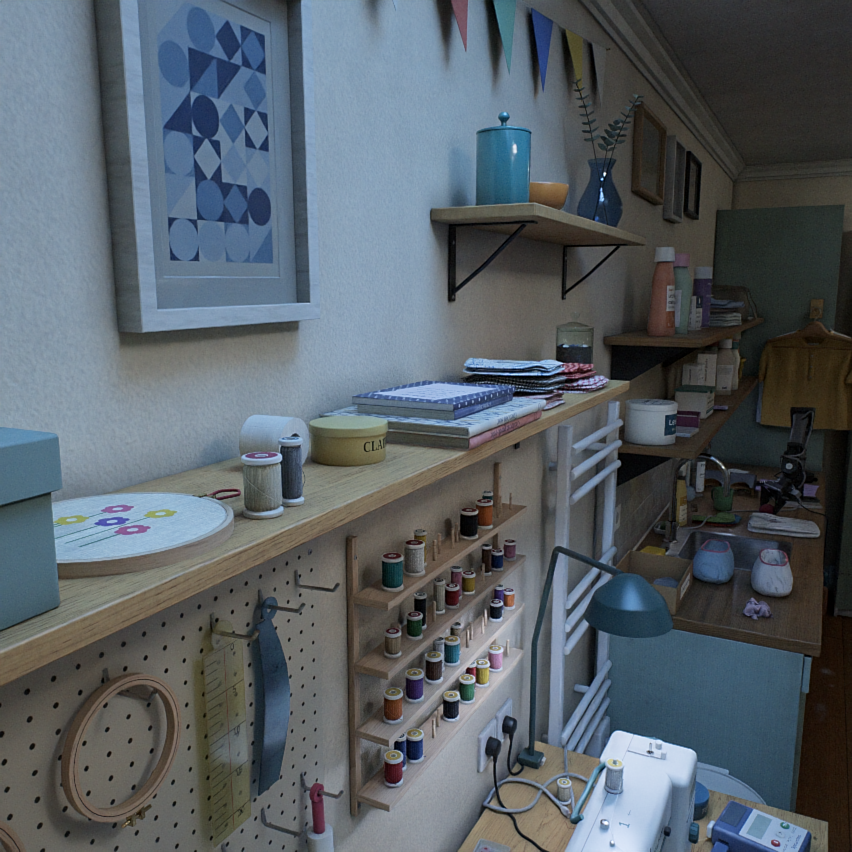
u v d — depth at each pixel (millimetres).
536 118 1636
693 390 2747
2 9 592
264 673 920
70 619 434
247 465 625
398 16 1109
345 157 1018
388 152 1113
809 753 3106
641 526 2960
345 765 1140
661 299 2254
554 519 1974
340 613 1095
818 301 4014
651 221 2732
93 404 695
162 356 764
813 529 3020
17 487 414
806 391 3948
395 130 1126
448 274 1319
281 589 937
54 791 668
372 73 1060
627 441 2322
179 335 781
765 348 4009
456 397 994
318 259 929
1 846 627
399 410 972
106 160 685
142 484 742
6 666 399
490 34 1395
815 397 3932
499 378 1247
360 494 706
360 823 1194
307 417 988
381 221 1111
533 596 1870
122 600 464
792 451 3291
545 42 1602
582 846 1097
